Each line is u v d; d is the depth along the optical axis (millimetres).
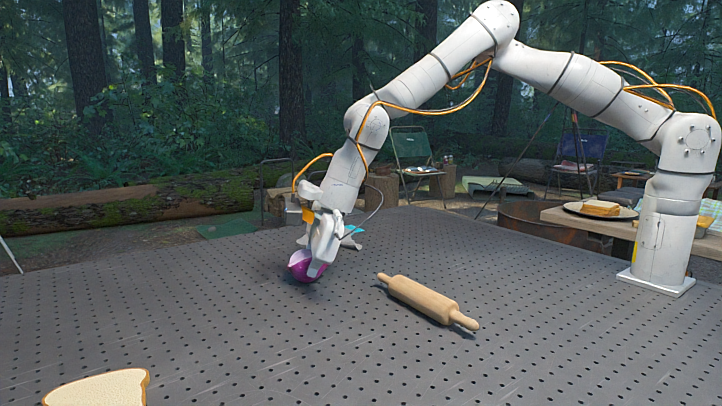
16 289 769
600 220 1479
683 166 749
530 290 799
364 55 11656
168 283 806
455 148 10429
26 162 7368
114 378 504
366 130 729
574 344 616
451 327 660
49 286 784
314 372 543
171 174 6483
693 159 741
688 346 614
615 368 560
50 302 721
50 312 687
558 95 801
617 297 774
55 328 638
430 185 5334
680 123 738
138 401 466
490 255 988
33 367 543
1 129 5828
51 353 574
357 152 747
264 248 1018
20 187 5225
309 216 784
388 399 495
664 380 536
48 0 10725
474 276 862
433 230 1183
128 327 645
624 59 13583
